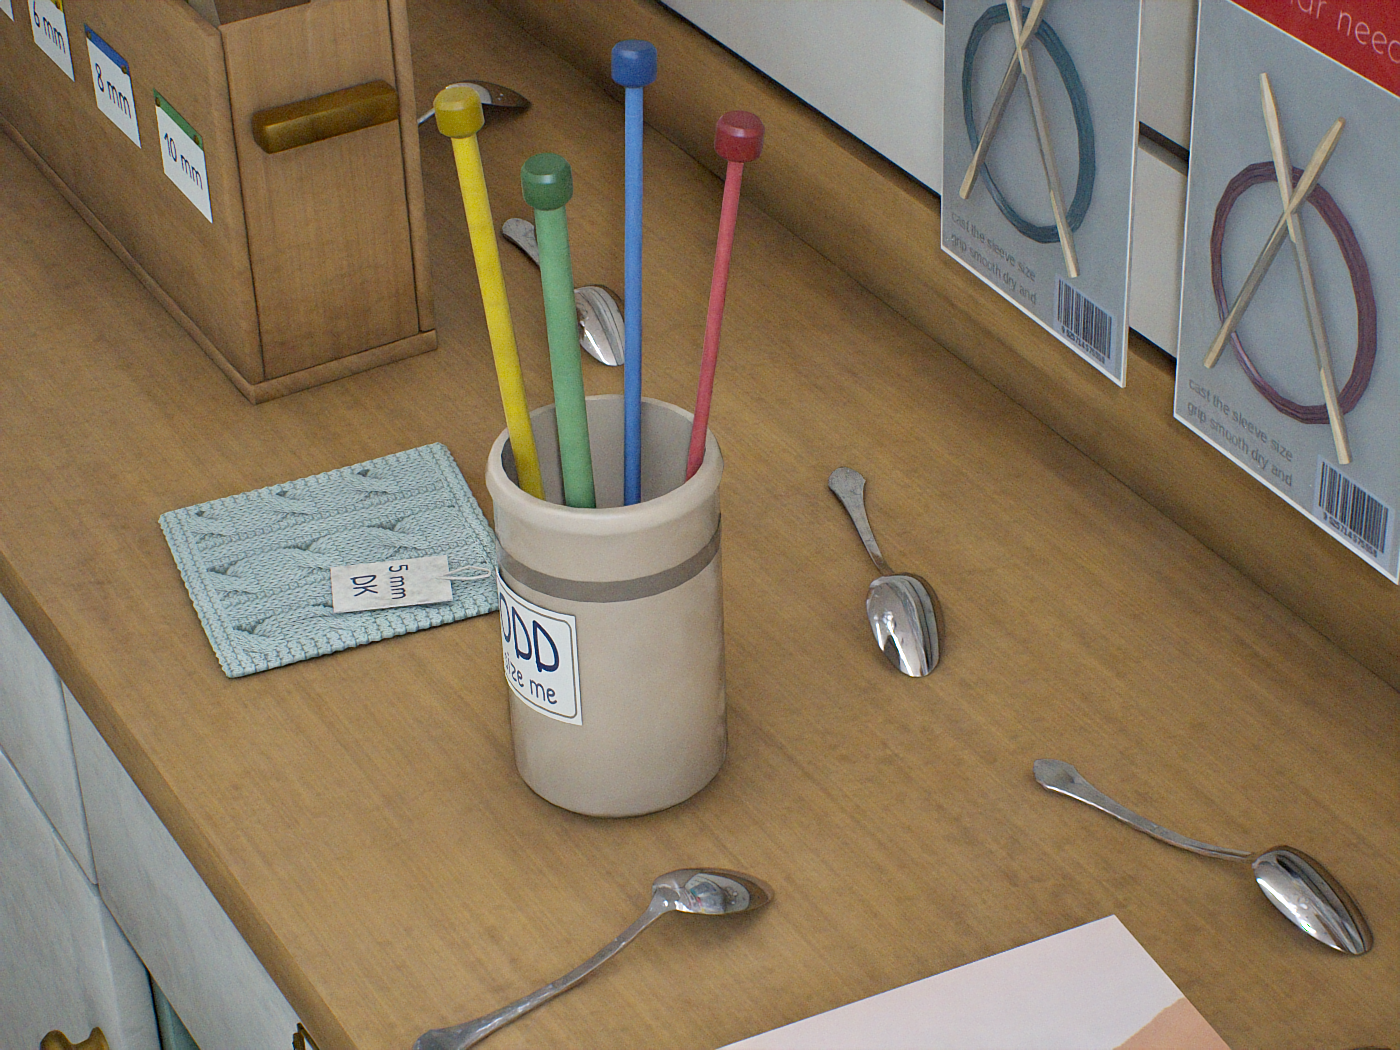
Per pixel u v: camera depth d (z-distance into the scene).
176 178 1.298
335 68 1.247
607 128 1.513
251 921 1.045
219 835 1.067
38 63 1.434
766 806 1.071
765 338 1.338
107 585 1.196
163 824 1.116
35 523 1.234
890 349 1.327
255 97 1.234
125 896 1.274
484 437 1.278
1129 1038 0.945
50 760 1.323
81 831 1.313
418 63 1.581
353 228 1.287
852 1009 0.960
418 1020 0.986
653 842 1.057
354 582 1.181
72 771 1.294
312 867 1.051
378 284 1.307
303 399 1.308
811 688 1.127
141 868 1.231
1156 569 1.184
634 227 1.014
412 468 1.251
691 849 1.053
